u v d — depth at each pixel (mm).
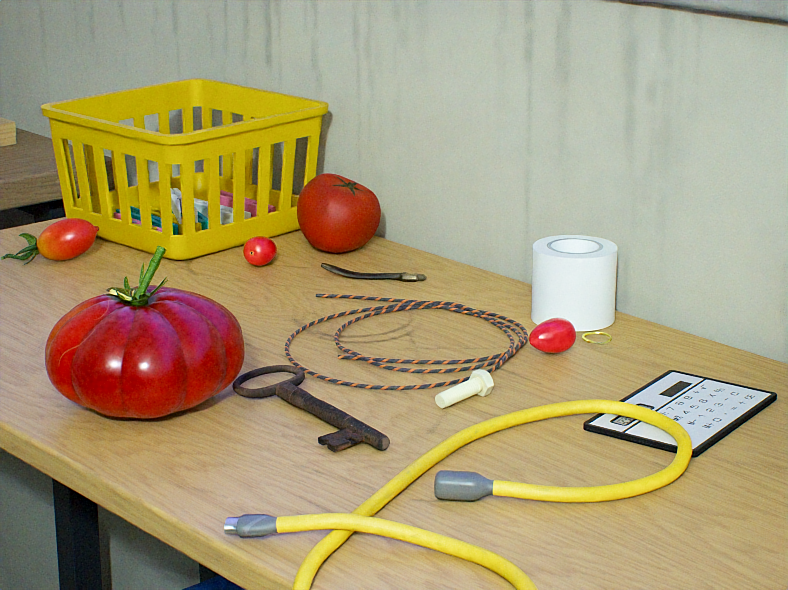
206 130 1268
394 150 1348
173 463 937
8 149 1653
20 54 1754
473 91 1267
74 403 1022
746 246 1108
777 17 1041
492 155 1266
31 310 1188
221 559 844
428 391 1039
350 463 937
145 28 1574
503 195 1266
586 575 811
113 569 1831
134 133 1271
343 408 1013
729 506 883
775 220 1086
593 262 1128
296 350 1109
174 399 966
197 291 1228
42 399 1029
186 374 968
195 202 1405
